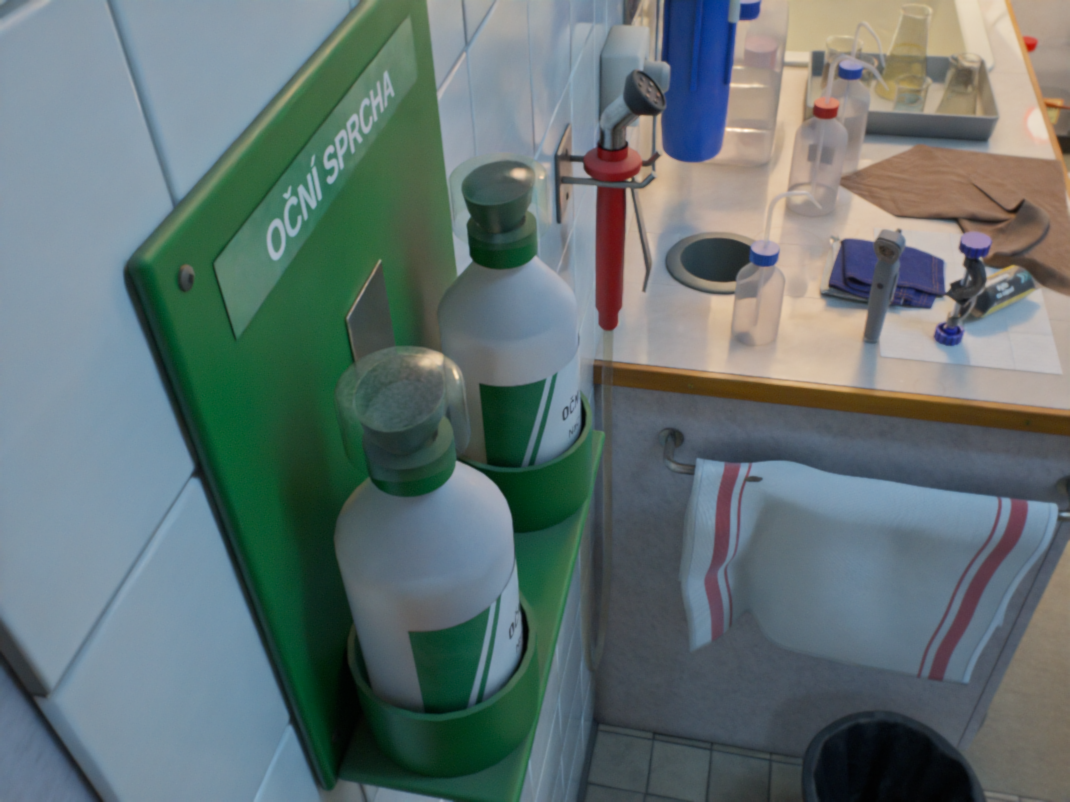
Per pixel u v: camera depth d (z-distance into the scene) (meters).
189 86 0.301
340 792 0.508
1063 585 2.028
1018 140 1.636
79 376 0.266
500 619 0.422
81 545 0.275
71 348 0.261
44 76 0.240
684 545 1.414
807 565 1.314
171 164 0.297
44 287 0.249
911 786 1.554
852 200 1.521
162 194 0.294
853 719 1.520
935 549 1.252
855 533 1.257
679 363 1.256
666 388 1.261
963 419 1.195
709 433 1.312
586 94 0.988
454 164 0.578
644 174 1.603
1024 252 1.399
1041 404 1.175
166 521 0.318
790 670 1.614
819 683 1.621
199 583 0.341
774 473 1.258
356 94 0.404
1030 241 1.403
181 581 0.329
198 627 0.344
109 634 0.293
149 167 0.286
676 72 1.382
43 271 0.248
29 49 0.234
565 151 0.890
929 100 1.743
